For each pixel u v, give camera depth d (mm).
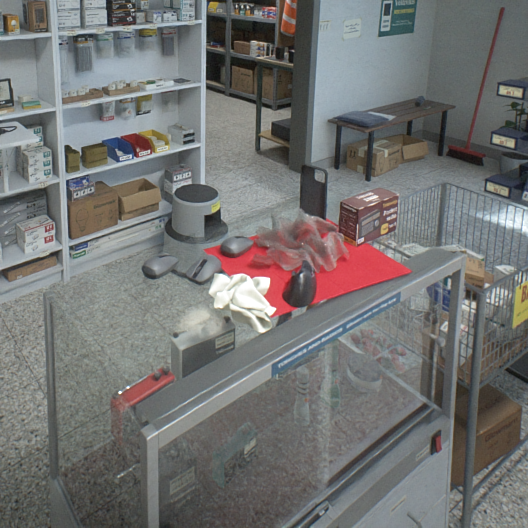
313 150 4314
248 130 5418
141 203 3118
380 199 1479
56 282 2913
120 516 1189
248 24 6939
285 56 4714
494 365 1680
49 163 2762
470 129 4565
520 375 2311
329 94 4298
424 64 4977
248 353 1087
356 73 4443
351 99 4471
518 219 3634
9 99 2617
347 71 4372
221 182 4163
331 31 4168
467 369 1659
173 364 1339
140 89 3033
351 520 1317
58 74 2660
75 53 2952
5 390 2226
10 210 2829
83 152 2892
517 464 1956
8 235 2853
